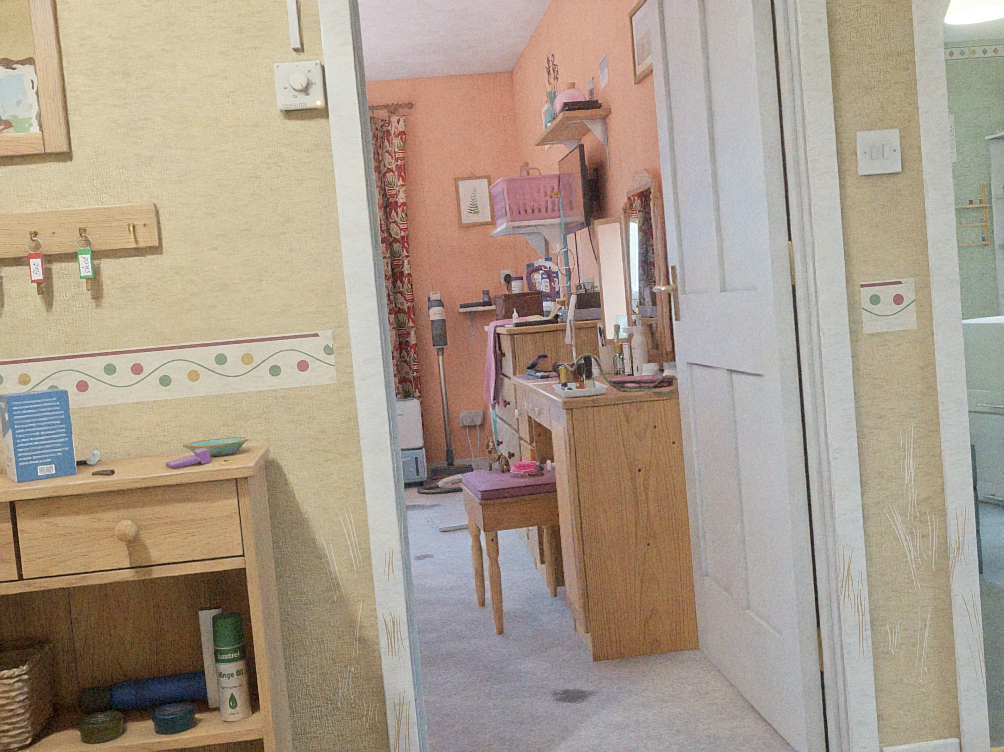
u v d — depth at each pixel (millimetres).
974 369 4925
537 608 3880
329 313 2181
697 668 3133
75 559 1870
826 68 2250
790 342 2391
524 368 4437
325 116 2164
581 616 3289
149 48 2123
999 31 7272
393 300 7035
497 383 4859
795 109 2288
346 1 2144
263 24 2143
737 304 2626
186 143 2138
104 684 2137
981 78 7512
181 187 2141
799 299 2330
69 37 2107
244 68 2143
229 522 1894
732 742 2611
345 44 2148
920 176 2296
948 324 2302
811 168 2257
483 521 3577
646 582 3273
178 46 2128
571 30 5111
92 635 2130
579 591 3282
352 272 2169
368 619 2217
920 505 2329
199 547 1891
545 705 2952
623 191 4383
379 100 7096
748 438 2683
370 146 2203
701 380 3032
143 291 2142
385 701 2215
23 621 2115
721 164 2691
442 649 3511
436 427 7229
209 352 2160
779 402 2407
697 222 2932
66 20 2105
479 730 2820
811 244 2278
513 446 4663
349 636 2214
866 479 2314
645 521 3264
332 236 2175
